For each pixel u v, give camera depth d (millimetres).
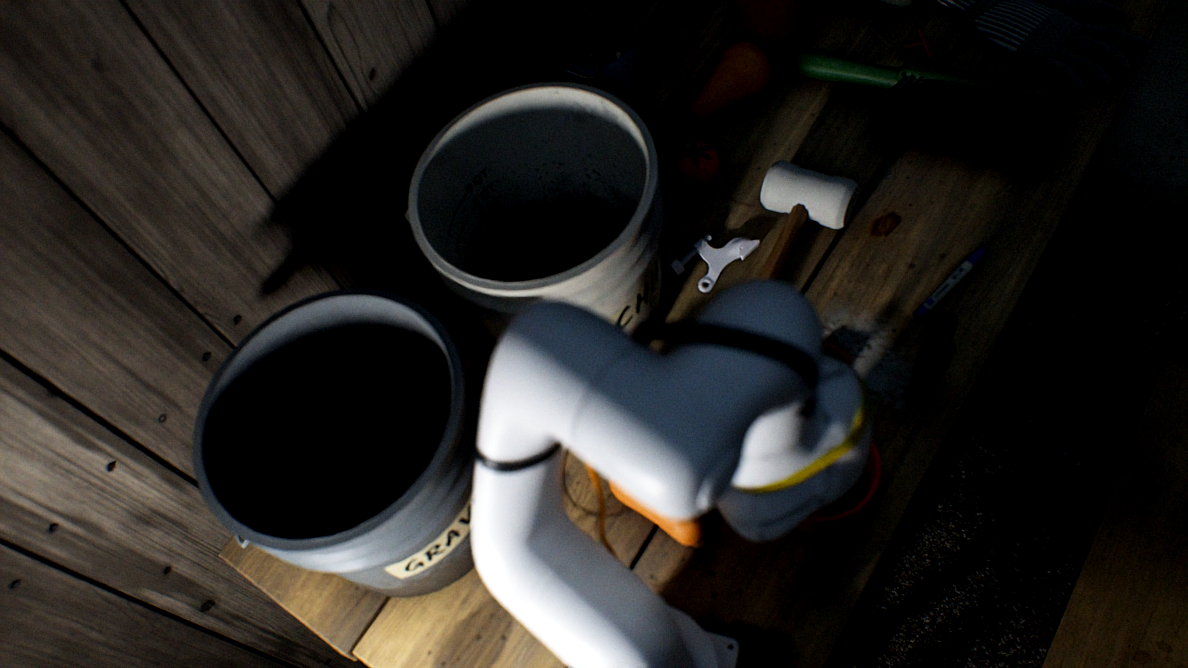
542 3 1237
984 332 1004
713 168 1138
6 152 736
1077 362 1793
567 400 549
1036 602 1604
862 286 1058
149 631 1108
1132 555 1605
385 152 1104
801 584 915
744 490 693
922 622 1625
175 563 1099
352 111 1031
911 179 1114
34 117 744
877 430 974
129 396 939
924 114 1096
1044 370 1796
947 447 1762
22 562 912
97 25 755
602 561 684
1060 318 1842
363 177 1089
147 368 944
